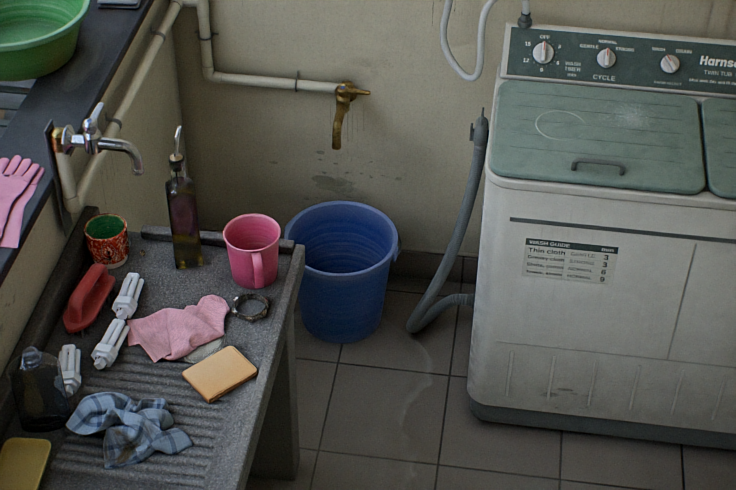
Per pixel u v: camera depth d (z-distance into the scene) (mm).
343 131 3252
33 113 2516
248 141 3320
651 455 3076
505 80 2870
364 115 3209
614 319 2811
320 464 3043
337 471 3027
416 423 3145
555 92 2803
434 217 3402
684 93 2829
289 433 2883
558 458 3065
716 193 2551
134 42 2818
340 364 3295
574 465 3049
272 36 3089
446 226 3417
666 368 2891
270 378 2325
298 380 3250
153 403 2239
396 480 3009
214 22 3086
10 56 2528
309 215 3332
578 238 2669
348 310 3250
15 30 2749
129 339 2385
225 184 3432
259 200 3452
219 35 3110
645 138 2676
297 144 3303
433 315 3378
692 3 2865
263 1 3026
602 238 2660
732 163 2613
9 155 2410
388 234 3300
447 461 3054
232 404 2266
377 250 3381
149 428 2165
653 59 2839
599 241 2666
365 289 3212
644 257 2678
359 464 3044
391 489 2988
